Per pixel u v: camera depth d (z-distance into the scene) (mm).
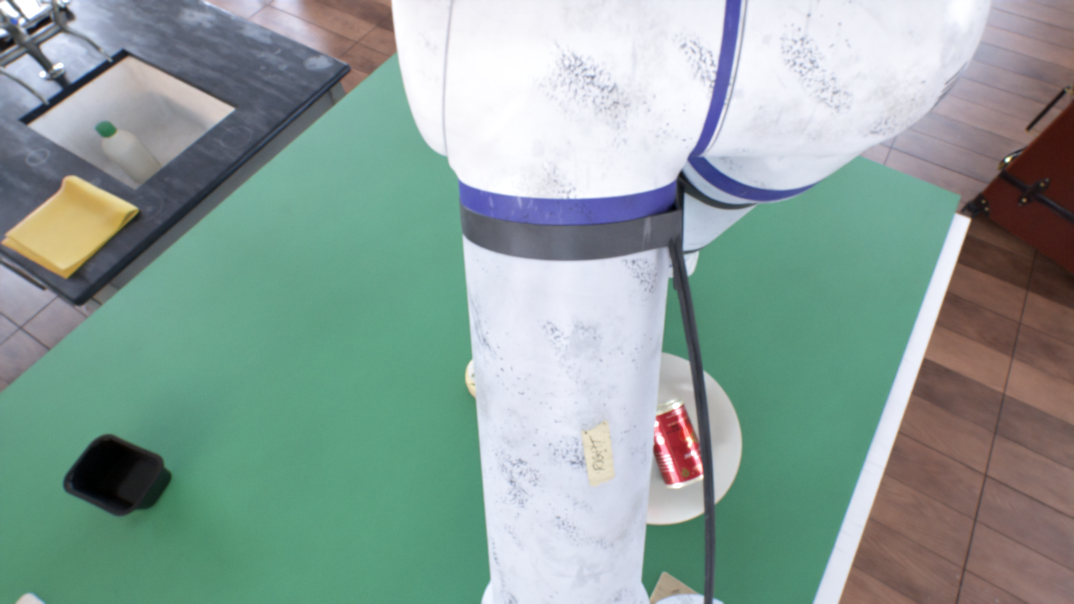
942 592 1525
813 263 1070
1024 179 1891
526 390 331
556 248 286
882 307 1022
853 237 1098
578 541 379
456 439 913
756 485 872
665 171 294
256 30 1456
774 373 962
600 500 367
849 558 823
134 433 925
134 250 1124
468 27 241
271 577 817
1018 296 1968
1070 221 1849
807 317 1013
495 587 451
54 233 1137
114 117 1478
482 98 260
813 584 804
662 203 301
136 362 987
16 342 1930
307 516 858
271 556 831
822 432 911
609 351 318
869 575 1547
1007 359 1853
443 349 992
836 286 1044
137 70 1473
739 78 251
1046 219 1907
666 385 942
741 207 472
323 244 1106
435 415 933
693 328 325
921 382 1818
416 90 259
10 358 1900
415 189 1171
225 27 1464
